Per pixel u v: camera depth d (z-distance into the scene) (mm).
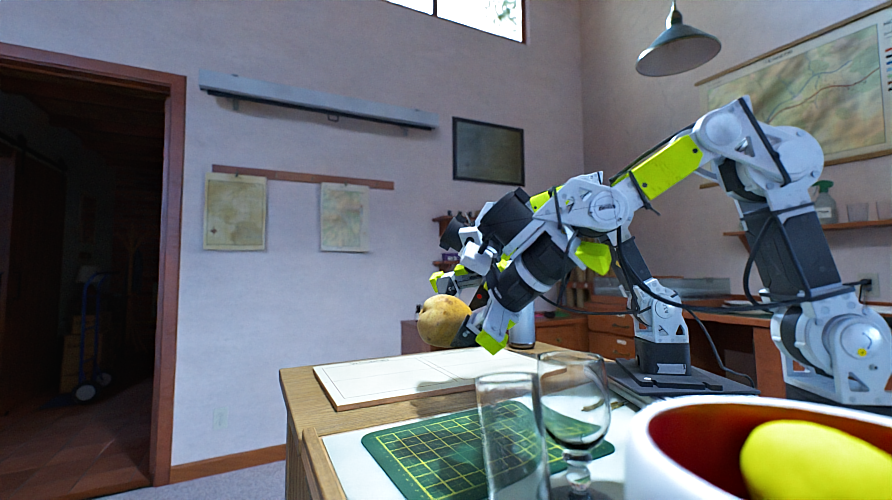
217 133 2349
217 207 2292
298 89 2358
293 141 2536
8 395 3242
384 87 2837
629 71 3241
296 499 915
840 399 403
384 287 2738
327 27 2683
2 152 3186
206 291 2271
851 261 2031
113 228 5716
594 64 3575
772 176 429
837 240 2080
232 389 2296
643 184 441
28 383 3524
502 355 1049
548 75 3541
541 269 458
